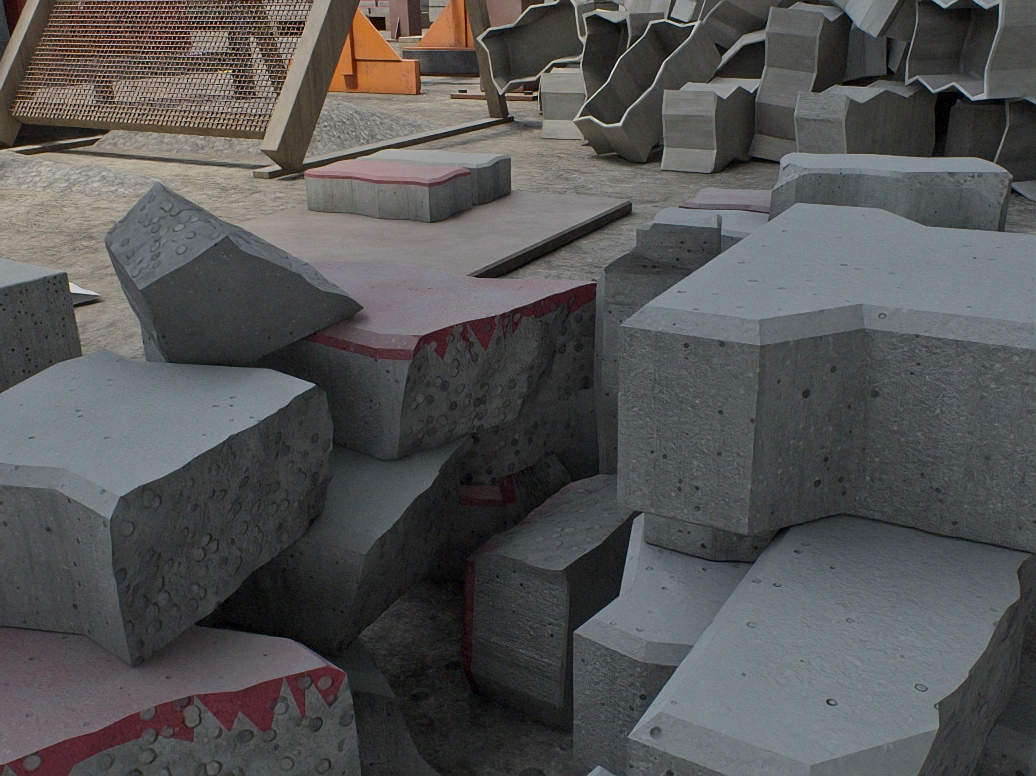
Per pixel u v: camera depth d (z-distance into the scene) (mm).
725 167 1937
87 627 340
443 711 487
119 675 324
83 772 300
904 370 265
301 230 1400
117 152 2274
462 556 588
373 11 9266
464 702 493
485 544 488
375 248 1293
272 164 2082
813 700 213
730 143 1912
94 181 1822
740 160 1974
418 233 1369
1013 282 285
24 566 338
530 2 3201
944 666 223
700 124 1852
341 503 429
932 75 1777
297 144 1895
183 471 327
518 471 608
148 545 322
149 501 316
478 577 470
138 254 420
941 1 1693
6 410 373
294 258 479
